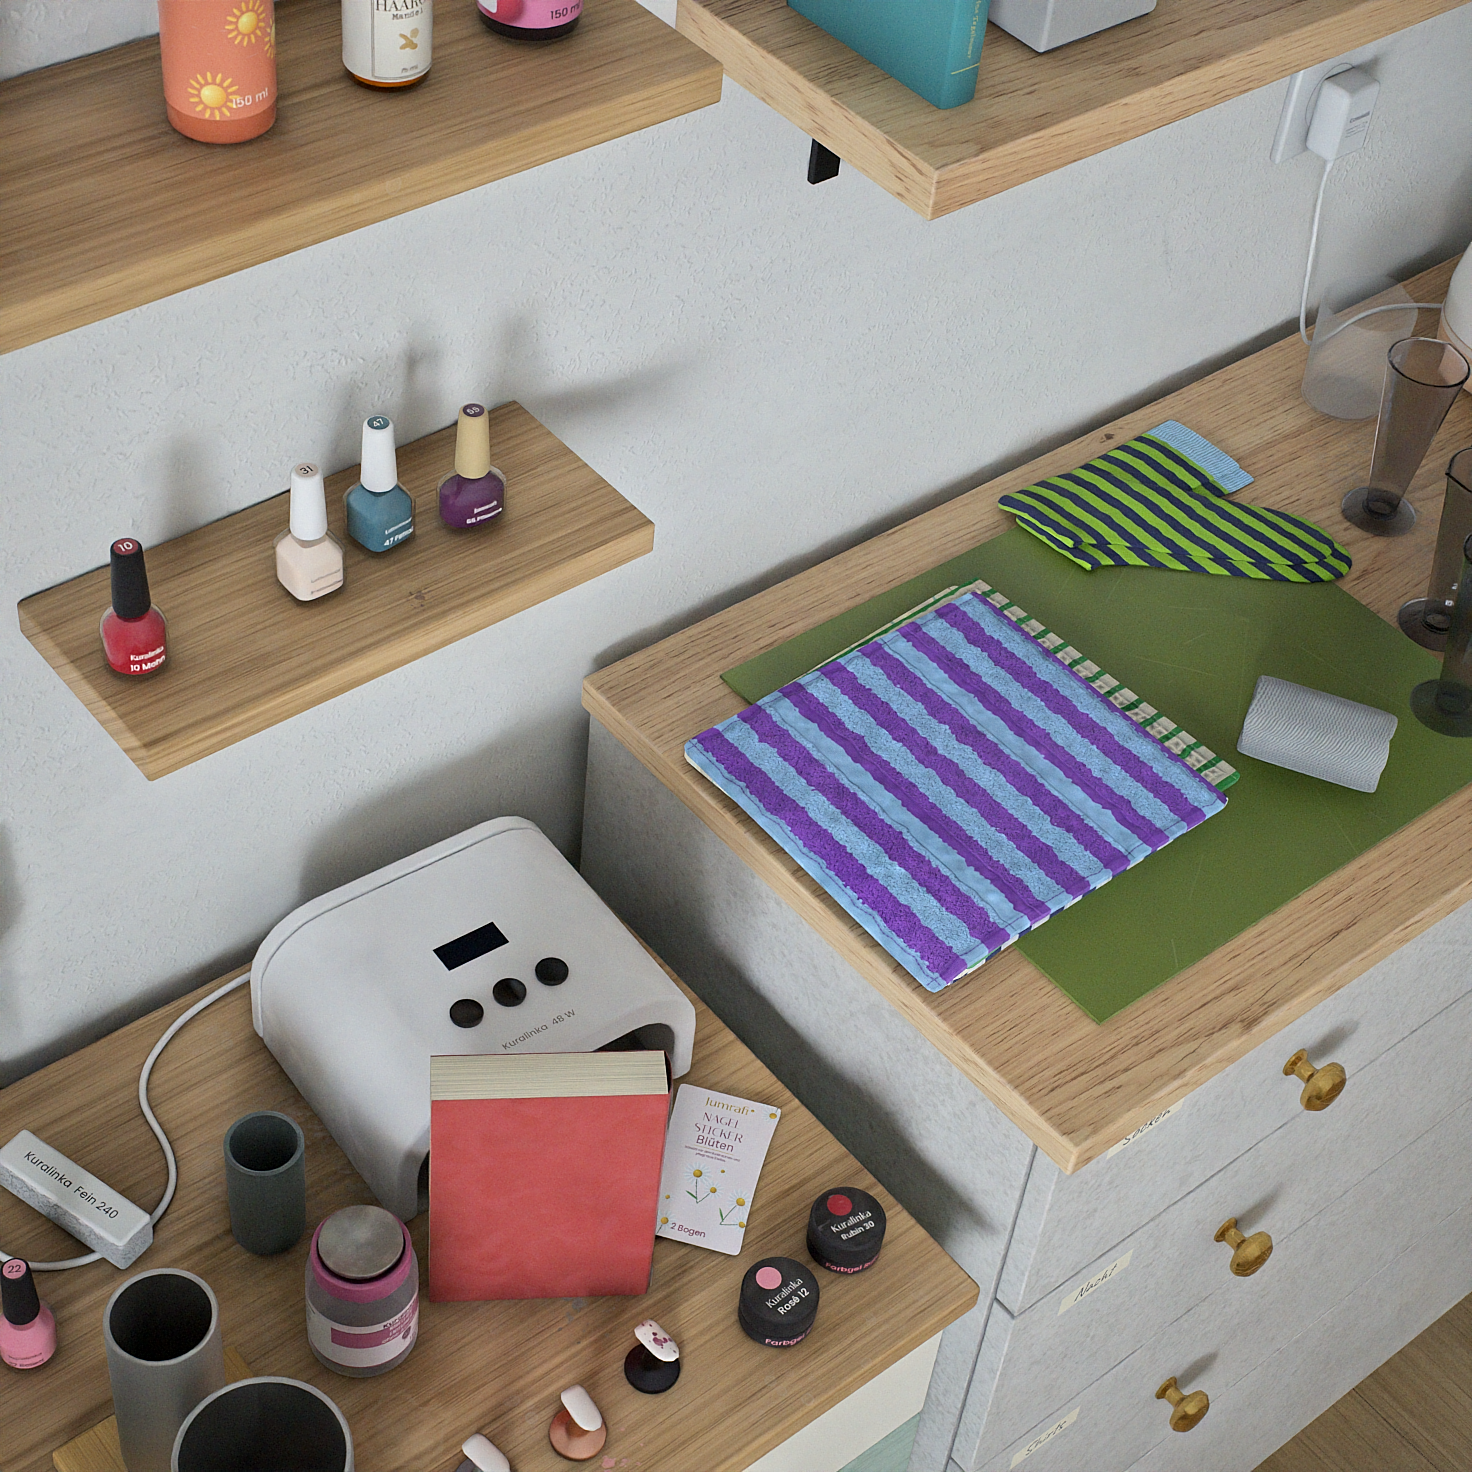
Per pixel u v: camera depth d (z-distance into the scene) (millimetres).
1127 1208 1512
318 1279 1296
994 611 1638
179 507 1304
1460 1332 2331
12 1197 1397
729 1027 1629
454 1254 1344
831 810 1502
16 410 1199
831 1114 1568
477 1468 1283
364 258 1286
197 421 1278
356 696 1487
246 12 1027
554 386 1439
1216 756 1568
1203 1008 1440
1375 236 1964
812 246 1517
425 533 1332
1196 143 1723
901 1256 1423
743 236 1470
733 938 1578
